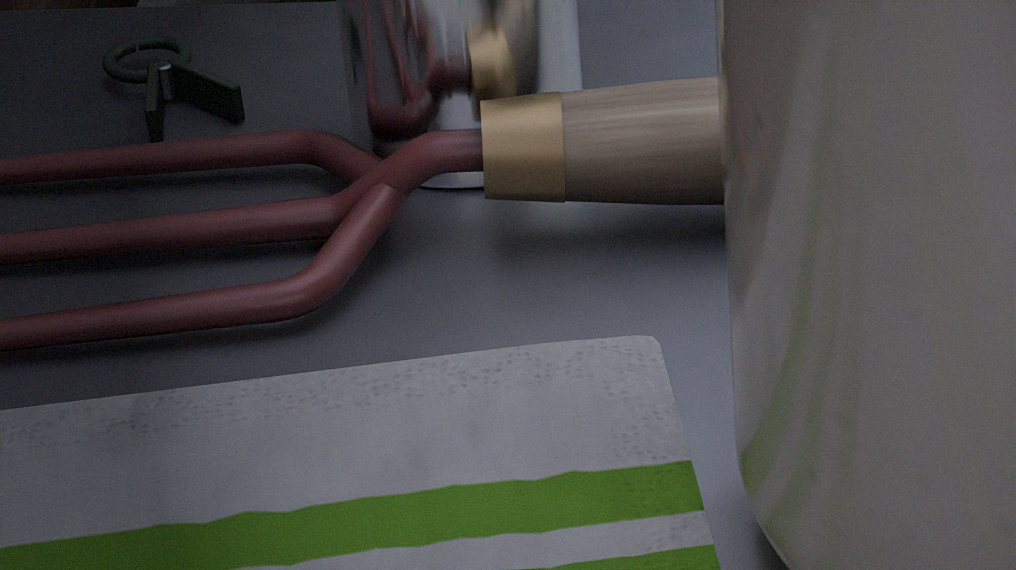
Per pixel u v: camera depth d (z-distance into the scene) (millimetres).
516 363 457
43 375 459
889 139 324
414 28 493
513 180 485
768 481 385
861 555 368
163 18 583
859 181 331
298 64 563
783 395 369
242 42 572
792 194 345
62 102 548
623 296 480
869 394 350
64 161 512
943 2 308
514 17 497
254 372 459
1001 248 323
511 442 437
